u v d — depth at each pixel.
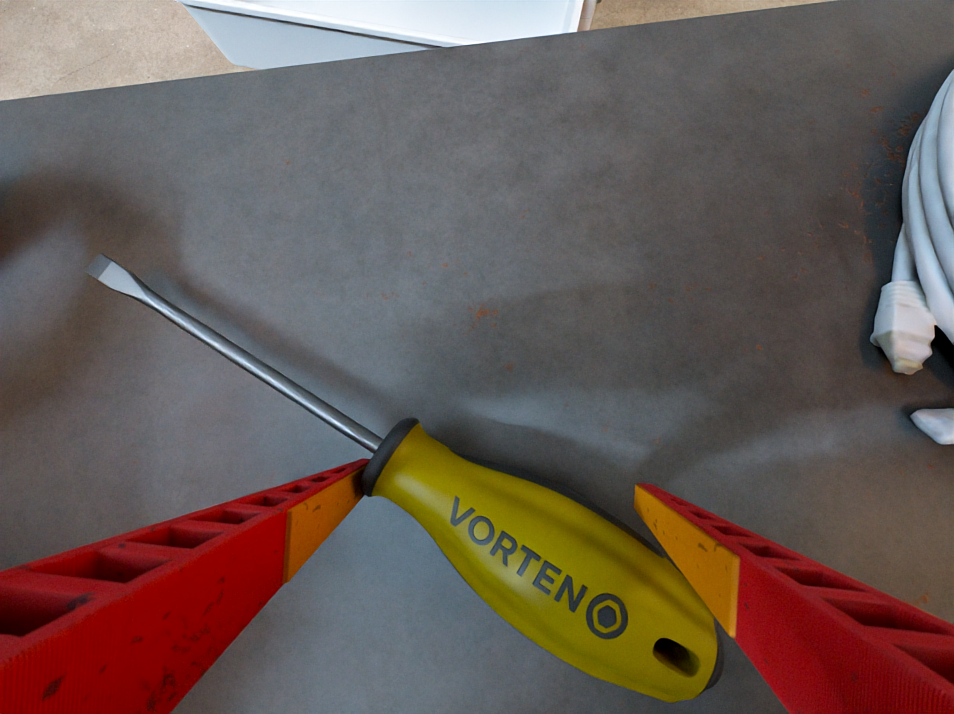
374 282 0.134
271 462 0.124
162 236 0.139
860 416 0.122
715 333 0.127
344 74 0.149
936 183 0.111
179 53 0.904
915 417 0.115
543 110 0.144
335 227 0.138
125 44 0.913
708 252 0.133
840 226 0.133
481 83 0.147
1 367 0.132
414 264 0.135
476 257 0.134
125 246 0.139
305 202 0.140
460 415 0.125
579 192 0.138
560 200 0.137
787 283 0.130
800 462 0.120
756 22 0.149
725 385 0.124
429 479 0.094
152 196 0.142
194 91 0.150
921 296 0.117
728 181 0.137
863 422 0.121
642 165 0.139
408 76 0.148
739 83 0.144
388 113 0.146
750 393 0.124
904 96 0.141
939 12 0.147
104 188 0.143
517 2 0.421
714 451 0.121
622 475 0.120
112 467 0.125
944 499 0.117
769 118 0.141
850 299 0.128
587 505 0.096
